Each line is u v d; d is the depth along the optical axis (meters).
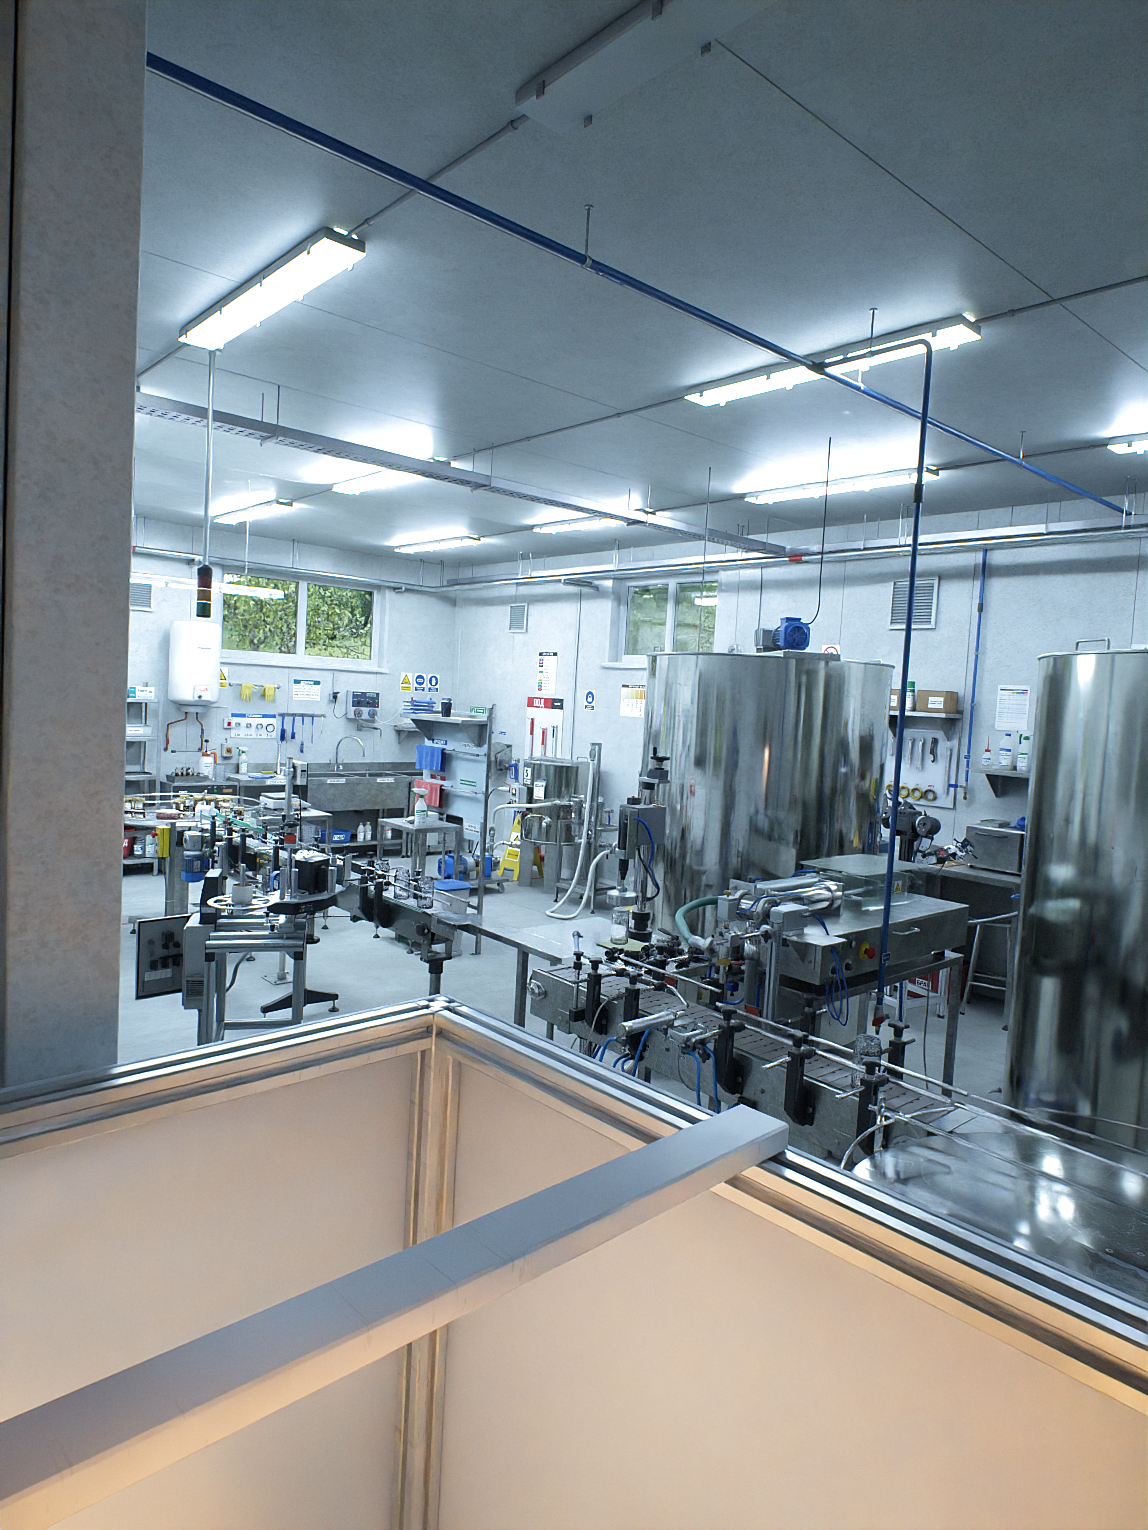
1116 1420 0.435
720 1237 0.598
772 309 3.305
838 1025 4.633
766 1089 2.620
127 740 8.250
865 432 4.705
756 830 4.470
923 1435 0.502
